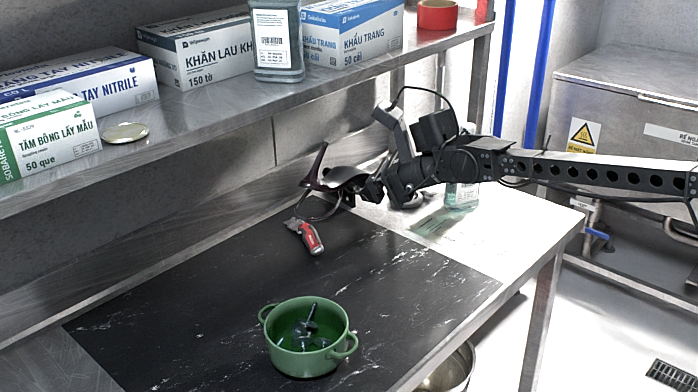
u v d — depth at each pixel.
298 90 0.959
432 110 1.816
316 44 1.056
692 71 2.156
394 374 0.957
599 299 2.484
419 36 1.231
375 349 1.006
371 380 0.947
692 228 2.692
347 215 1.384
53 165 0.733
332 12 1.018
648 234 2.840
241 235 1.319
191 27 0.986
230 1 1.155
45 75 0.843
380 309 1.095
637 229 2.870
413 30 1.274
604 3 2.538
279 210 1.411
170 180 1.188
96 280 1.119
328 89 1.004
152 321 1.078
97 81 0.852
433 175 0.983
